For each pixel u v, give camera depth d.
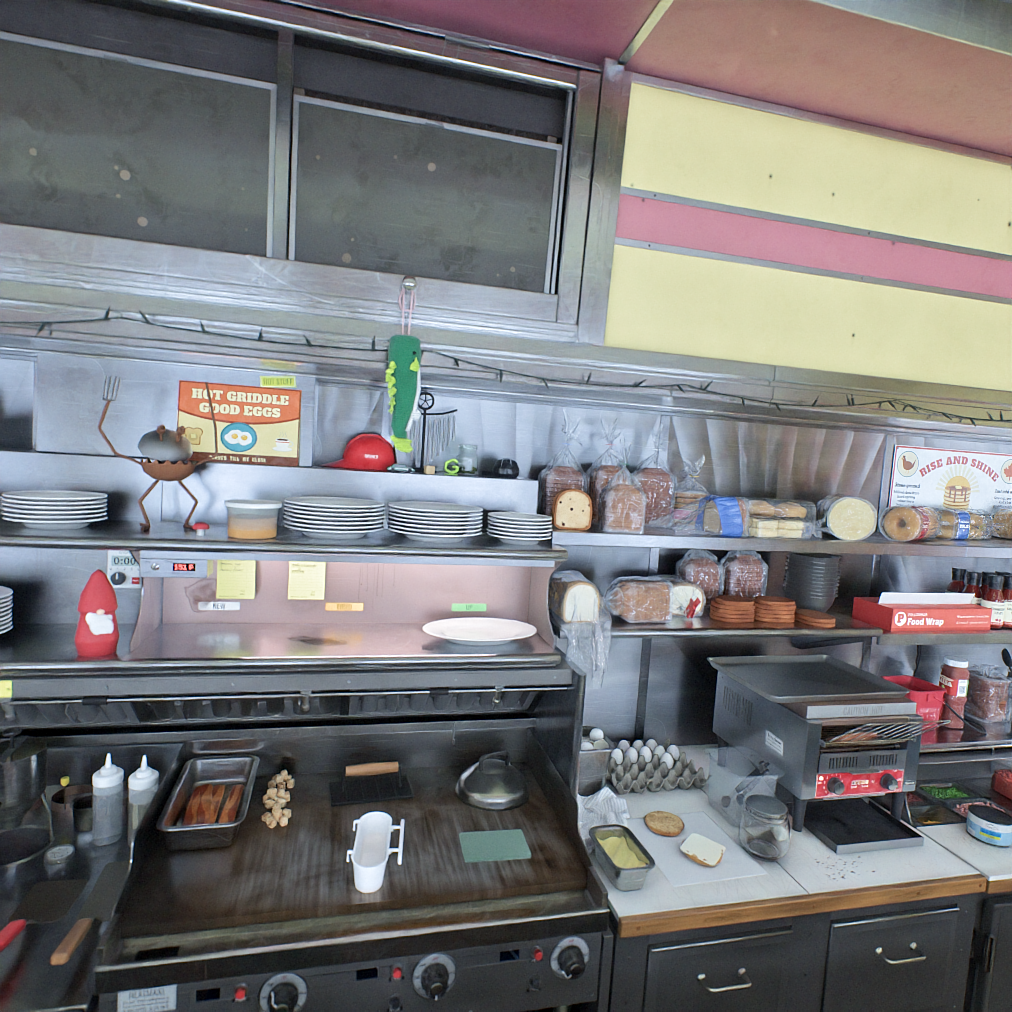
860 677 1.951
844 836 1.703
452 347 1.451
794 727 1.724
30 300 1.243
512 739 1.875
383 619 1.708
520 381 1.494
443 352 1.442
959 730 2.090
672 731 2.197
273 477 1.611
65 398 1.518
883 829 1.749
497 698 1.564
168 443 1.435
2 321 1.235
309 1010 1.187
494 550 1.477
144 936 1.168
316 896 1.272
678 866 1.539
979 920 1.664
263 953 1.129
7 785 1.388
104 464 1.518
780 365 1.649
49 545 1.259
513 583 1.785
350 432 1.856
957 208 1.704
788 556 2.098
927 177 1.667
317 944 1.151
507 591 1.783
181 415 1.569
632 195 1.497
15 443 1.660
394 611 1.713
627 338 1.555
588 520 1.732
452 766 1.833
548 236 1.456
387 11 1.300
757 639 2.245
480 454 1.952
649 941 1.383
